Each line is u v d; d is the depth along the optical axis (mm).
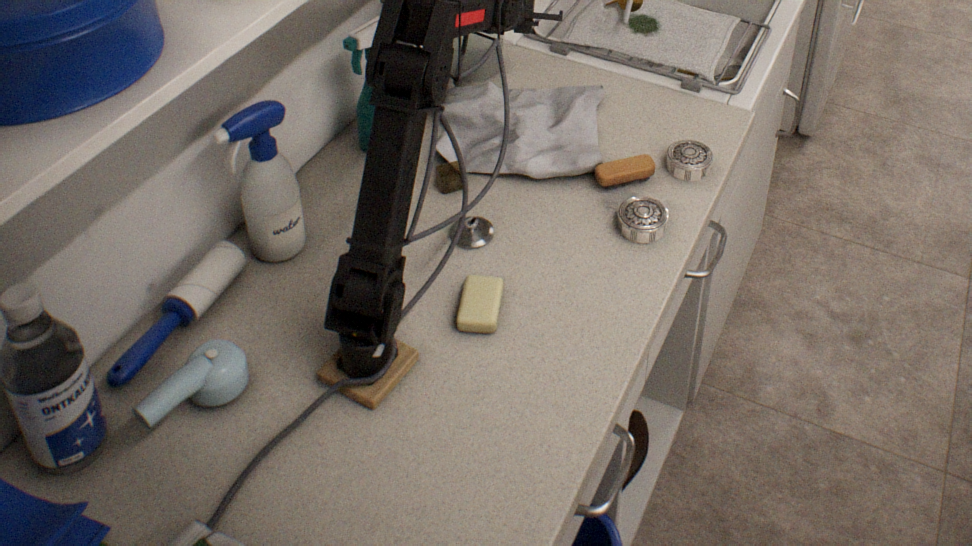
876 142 3136
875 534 2029
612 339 1289
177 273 1320
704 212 1505
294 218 1345
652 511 2041
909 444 2214
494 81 1758
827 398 2304
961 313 2552
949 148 3134
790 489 2102
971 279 2658
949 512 2081
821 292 2583
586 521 1655
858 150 3096
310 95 1514
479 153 1561
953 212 2879
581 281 1371
